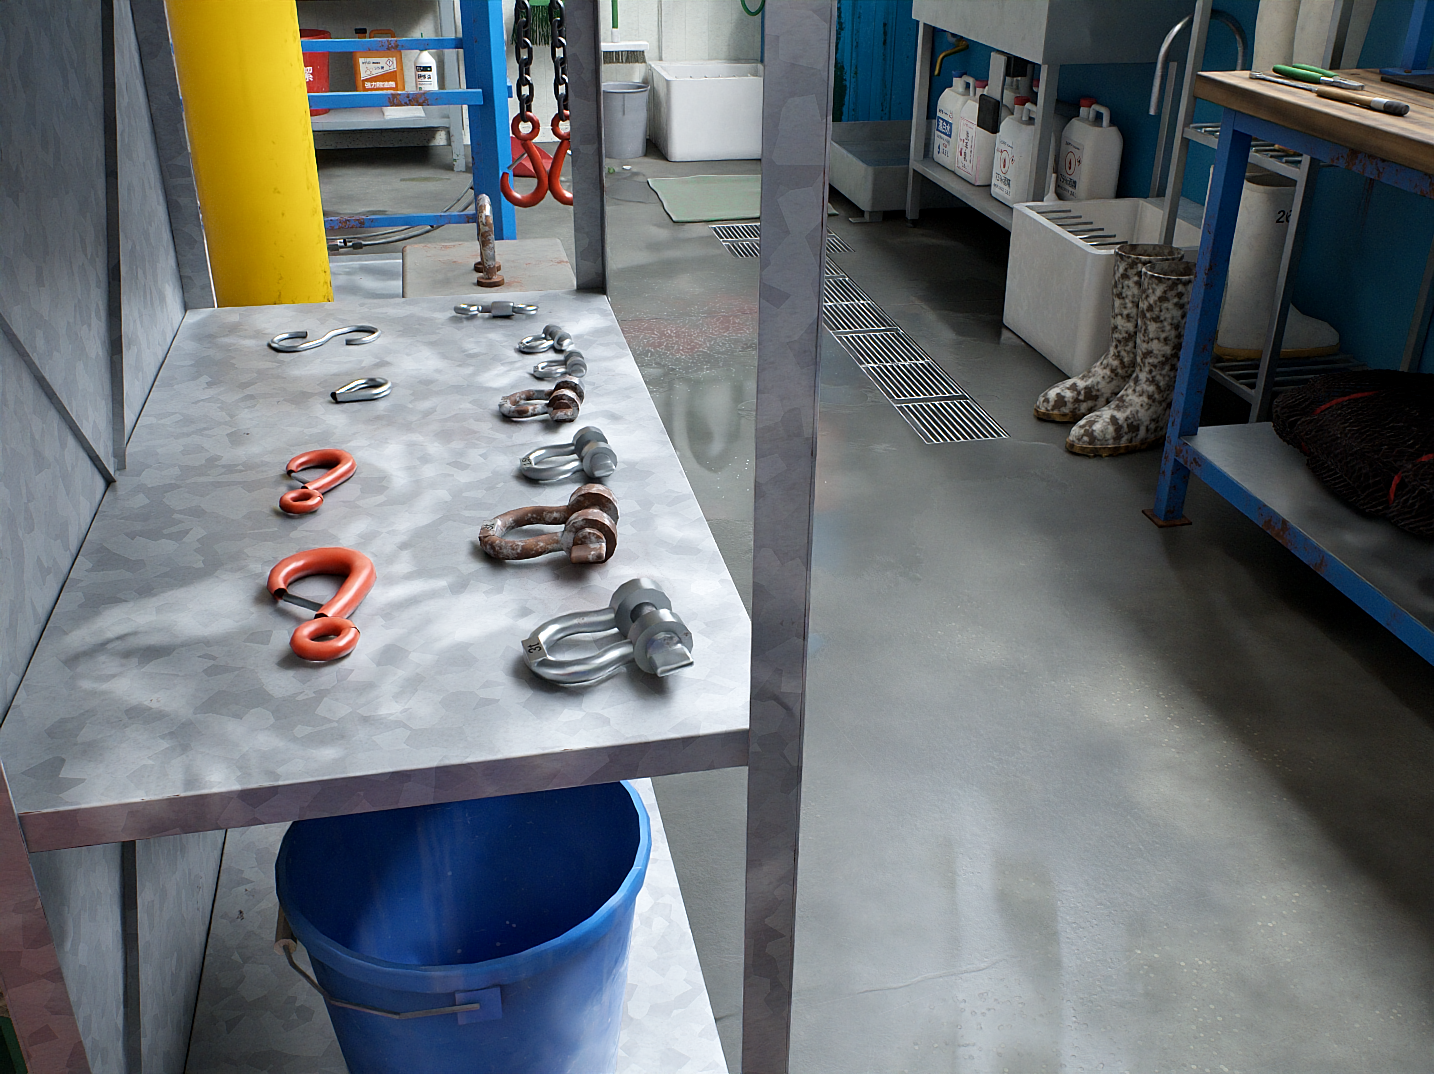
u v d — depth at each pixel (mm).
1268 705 2057
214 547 1062
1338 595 2359
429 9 5475
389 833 1221
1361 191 2942
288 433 1264
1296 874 1720
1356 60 2595
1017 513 2635
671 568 1038
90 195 1194
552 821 1247
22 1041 841
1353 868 1731
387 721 856
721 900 1668
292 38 2401
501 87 3095
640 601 934
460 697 880
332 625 934
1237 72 2283
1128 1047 1471
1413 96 2085
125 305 1289
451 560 1046
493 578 1021
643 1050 1273
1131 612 2301
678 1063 1260
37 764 813
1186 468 2553
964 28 3883
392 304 1613
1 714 855
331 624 933
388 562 1042
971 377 3299
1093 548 2508
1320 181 3075
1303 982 1557
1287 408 2355
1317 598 2349
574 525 1028
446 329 1534
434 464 1205
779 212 700
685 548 1067
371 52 5294
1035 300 3444
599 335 1520
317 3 5380
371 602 988
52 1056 851
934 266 4153
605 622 933
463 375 1404
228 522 1100
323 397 1346
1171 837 1782
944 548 2502
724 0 5696
